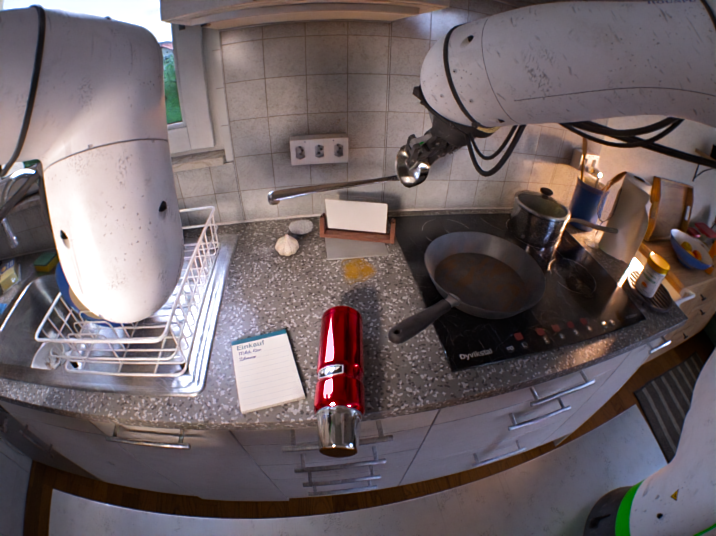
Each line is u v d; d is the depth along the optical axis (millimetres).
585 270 736
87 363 494
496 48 184
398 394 492
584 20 127
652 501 180
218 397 474
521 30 163
